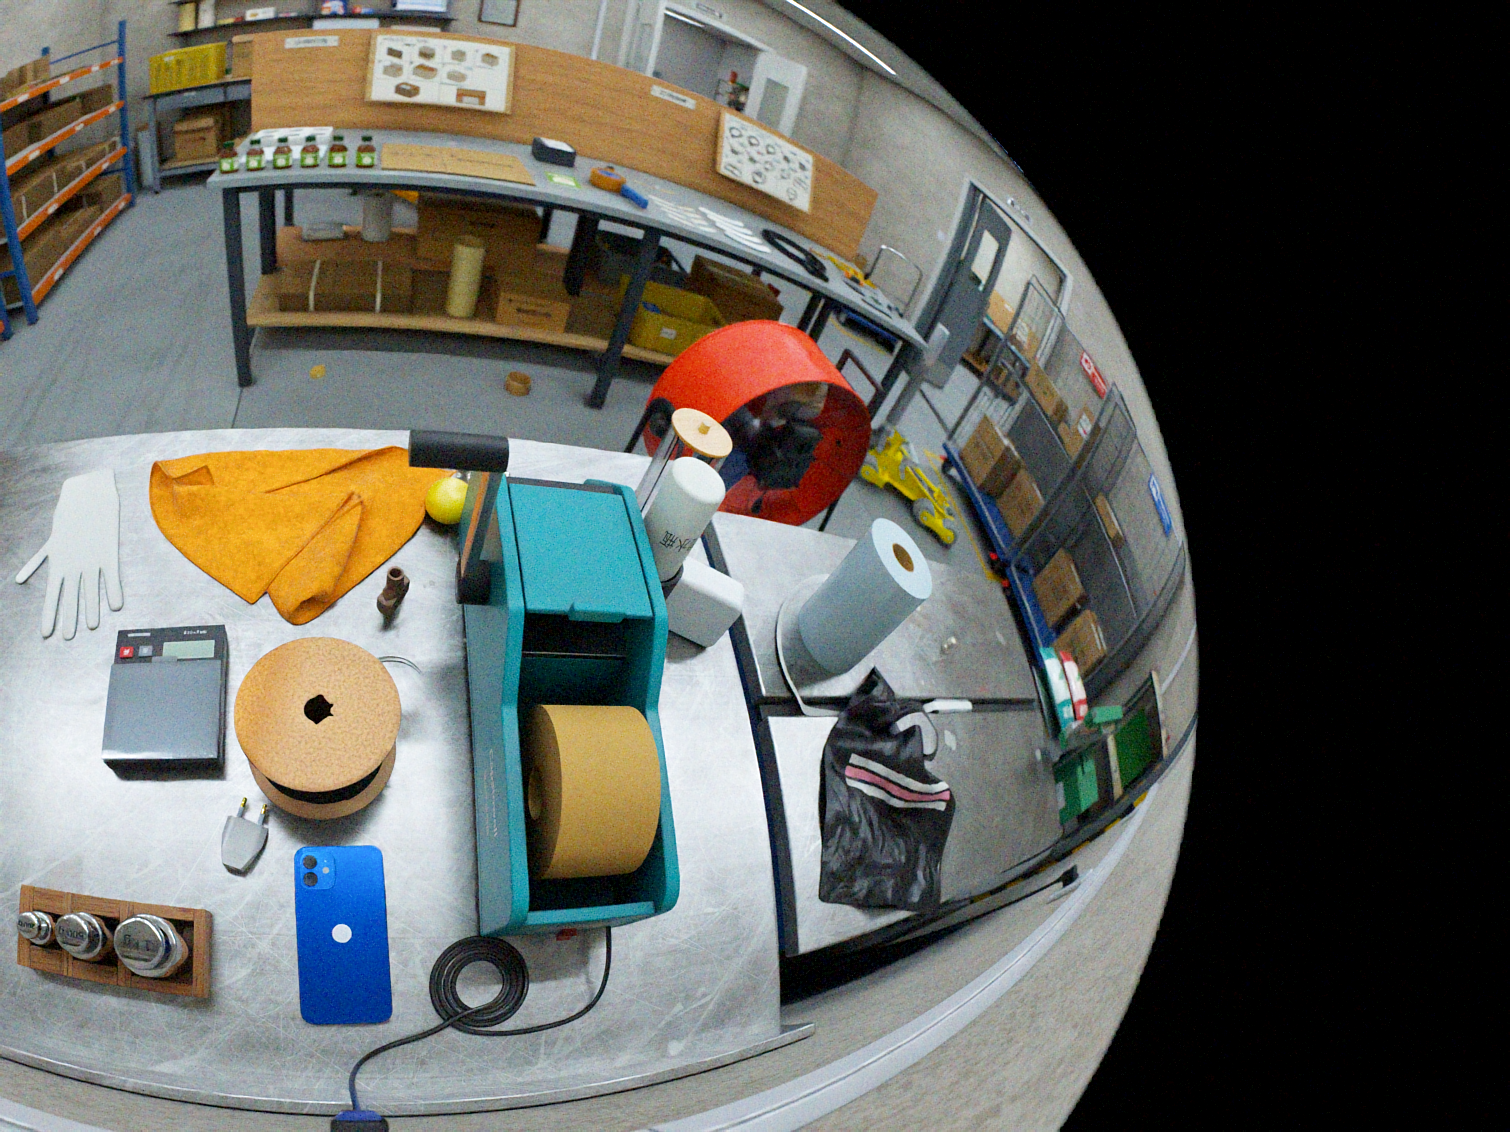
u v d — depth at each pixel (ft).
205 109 8.683
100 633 1.947
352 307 6.241
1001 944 1.192
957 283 6.484
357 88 4.400
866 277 4.962
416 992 1.547
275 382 6.378
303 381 6.404
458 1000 1.530
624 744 1.346
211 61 6.607
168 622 1.982
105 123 8.878
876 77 3.594
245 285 7.406
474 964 1.590
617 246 7.367
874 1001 1.460
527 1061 1.469
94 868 1.616
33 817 1.658
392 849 1.721
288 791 1.654
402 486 2.286
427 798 1.792
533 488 1.621
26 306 6.734
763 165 4.393
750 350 3.781
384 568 2.127
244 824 1.676
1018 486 5.953
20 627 1.935
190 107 9.094
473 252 5.566
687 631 2.054
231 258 4.844
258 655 1.952
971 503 7.367
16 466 2.272
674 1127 0.687
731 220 4.637
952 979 1.152
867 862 1.827
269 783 1.768
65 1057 1.264
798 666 2.253
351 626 2.020
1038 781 2.094
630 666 1.619
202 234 8.317
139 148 8.845
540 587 1.478
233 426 6.024
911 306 8.251
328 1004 1.495
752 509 5.026
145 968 1.258
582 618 1.431
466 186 4.125
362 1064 1.365
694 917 1.668
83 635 1.939
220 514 2.120
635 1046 1.488
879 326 4.653
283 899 1.636
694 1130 0.643
